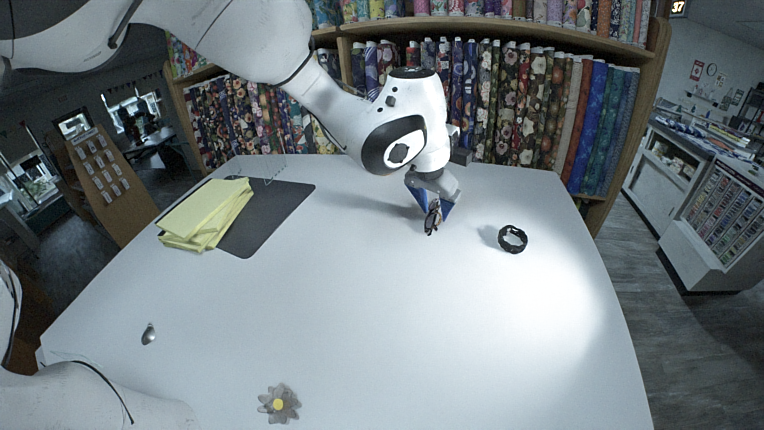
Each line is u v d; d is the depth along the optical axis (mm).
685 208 1089
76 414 84
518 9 566
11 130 1579
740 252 602
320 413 281
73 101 2748
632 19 439
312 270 512
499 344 350
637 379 231
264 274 506
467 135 900
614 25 478
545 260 478
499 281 452
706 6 1268
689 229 1036
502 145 886
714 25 1589
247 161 1057
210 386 295
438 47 757
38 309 775
